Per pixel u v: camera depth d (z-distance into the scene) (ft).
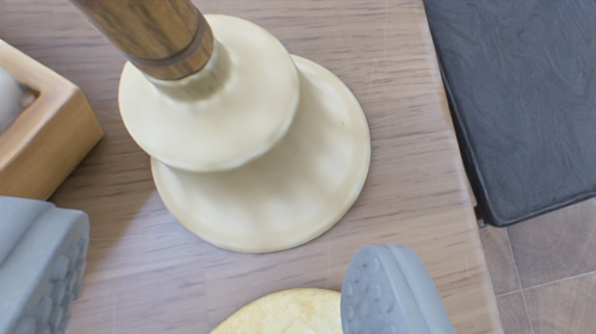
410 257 0.223
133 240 0.425
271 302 0.401
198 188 0.344
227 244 0.419
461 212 0.482
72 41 0.466
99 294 0.409
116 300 0.410
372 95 0.502
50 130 0.340
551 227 3.670
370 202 0.470
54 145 0.360
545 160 1.461
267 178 0.339
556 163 1.465
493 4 1.582
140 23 0.189
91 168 0.437
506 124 1.467
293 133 0.321
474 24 1.548
